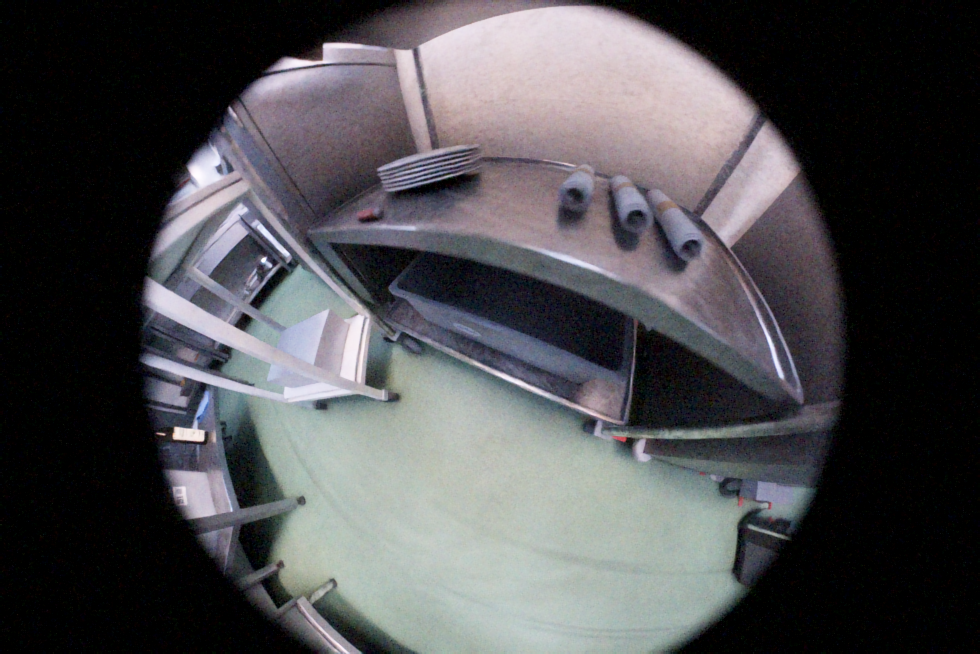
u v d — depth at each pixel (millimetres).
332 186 232
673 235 110
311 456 454
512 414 548
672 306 68
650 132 139
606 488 407
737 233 160
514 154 318
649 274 99
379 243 142
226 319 757
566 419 529
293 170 137
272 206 108
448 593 252
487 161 313
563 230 122
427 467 474
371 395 447
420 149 358
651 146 162
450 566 308
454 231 101
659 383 379
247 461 369
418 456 490
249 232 609
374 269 485
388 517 381
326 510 356
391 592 229
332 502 378
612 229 128
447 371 624
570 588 243
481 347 441
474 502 422
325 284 963
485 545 349
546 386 389
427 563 309
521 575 289
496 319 473
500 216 135
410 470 467
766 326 69
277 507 234
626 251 111
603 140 204
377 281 518
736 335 71
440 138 316
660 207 136
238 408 512
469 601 238
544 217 133
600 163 254
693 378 259
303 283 1040
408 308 513
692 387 254
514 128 253
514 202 152
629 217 138
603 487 410
